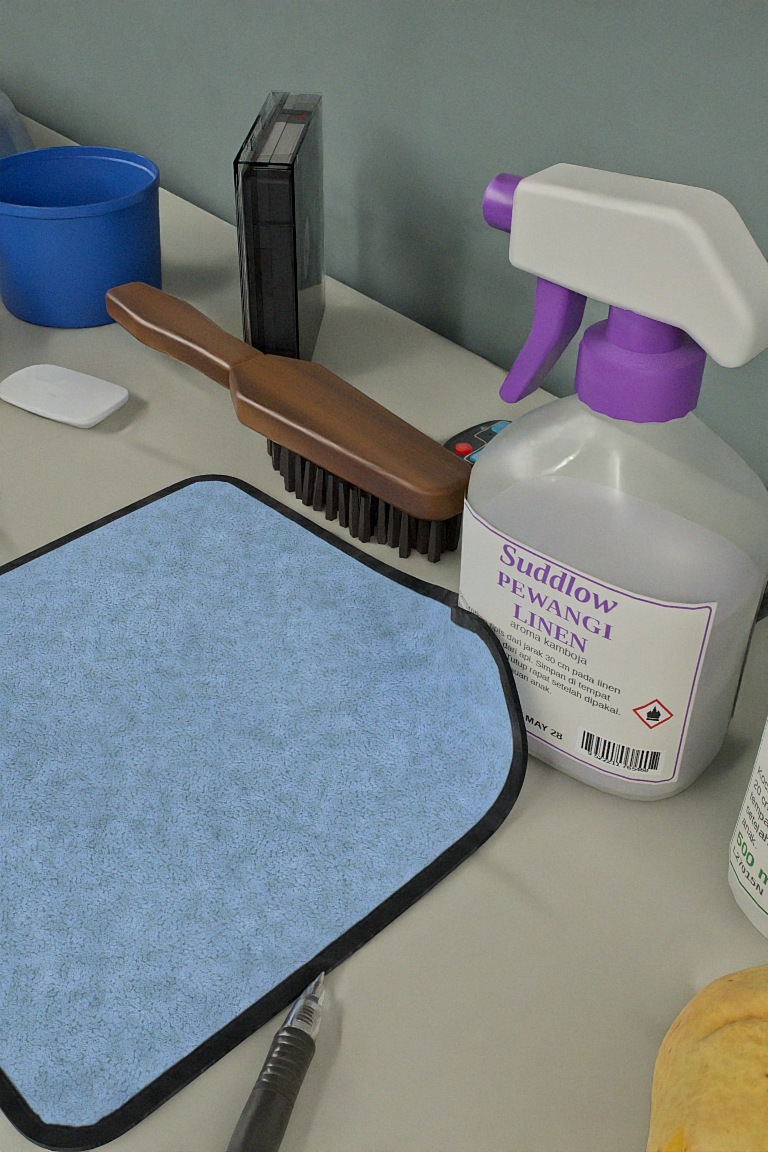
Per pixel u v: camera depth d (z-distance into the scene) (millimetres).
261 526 513
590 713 380
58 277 644
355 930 351
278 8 686
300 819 384
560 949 350
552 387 628
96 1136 301
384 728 417
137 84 838
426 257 667
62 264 640
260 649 449
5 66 990
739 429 544
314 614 466
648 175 530
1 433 576
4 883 359
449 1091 315
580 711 382
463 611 400
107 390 590
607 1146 304
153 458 560
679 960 348
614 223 318
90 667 440
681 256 309
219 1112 309
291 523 515
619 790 394
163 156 847
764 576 379
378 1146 303
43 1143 299
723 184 502
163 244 763
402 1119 308
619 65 520
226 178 795
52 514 523
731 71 479
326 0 651
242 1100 312
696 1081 257
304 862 370
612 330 336
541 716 395
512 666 393
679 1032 277
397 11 612
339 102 675
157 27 791
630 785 391
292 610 468
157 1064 317
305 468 520
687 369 332
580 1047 325
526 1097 314
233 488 536
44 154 694
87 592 475
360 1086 315
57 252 635
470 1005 335
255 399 529
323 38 665
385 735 415
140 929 350
